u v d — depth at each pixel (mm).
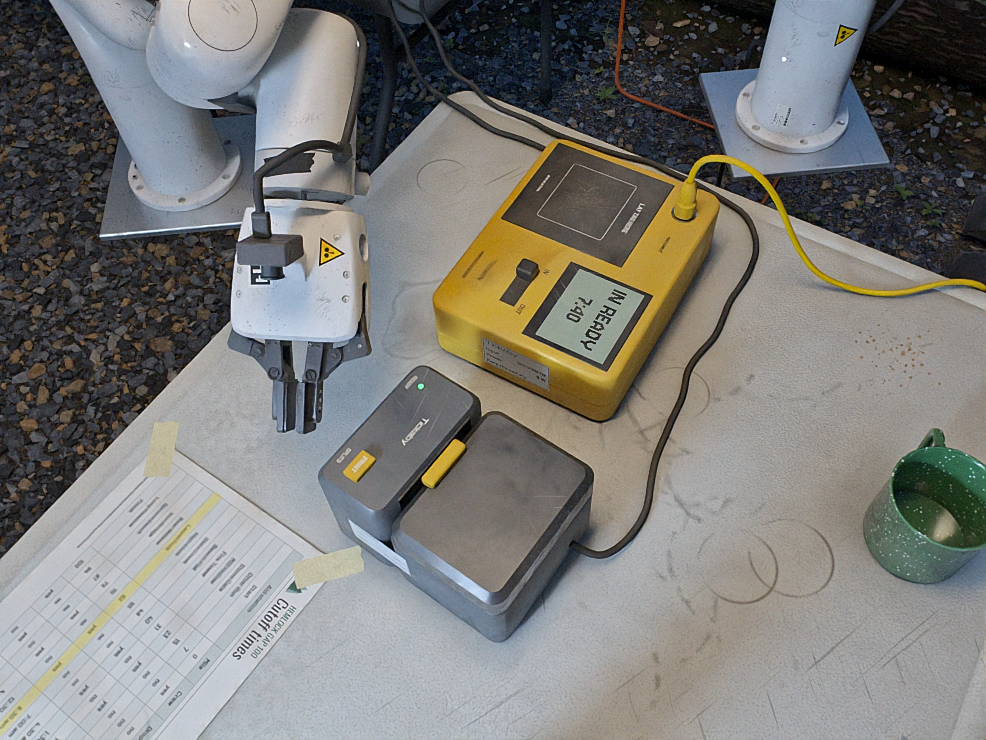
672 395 844
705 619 727
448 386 734
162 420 849
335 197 702
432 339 889
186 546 777
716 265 927
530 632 727
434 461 698
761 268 923
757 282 913
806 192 1984
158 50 607
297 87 647
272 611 743
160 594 754
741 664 707
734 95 1053
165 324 1848
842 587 737
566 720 689
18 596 758
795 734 677
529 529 665
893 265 919
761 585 741
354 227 673
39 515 1621
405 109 2180
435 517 673
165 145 925
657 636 721
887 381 843
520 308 812
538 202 881
